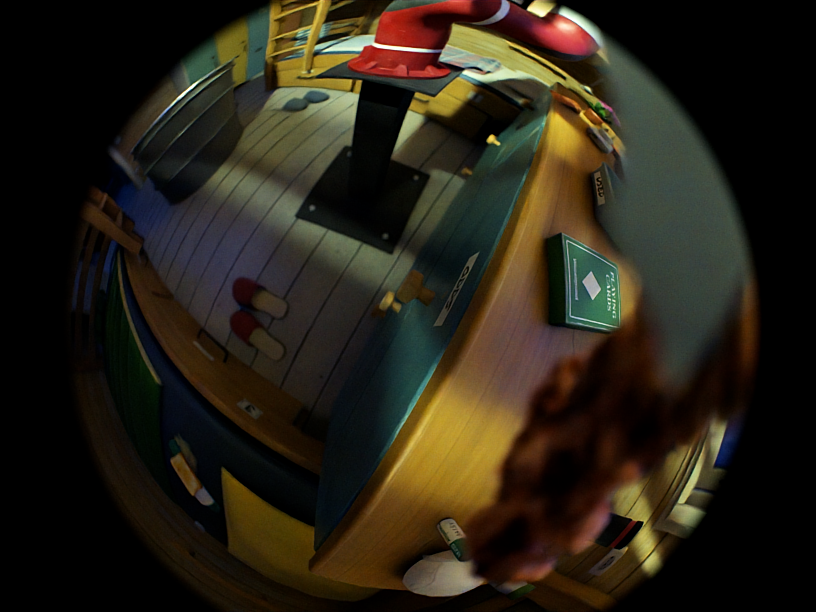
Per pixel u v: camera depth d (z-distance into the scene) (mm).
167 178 387
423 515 144
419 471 145
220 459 385
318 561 123
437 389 153
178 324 535
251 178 797
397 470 142
